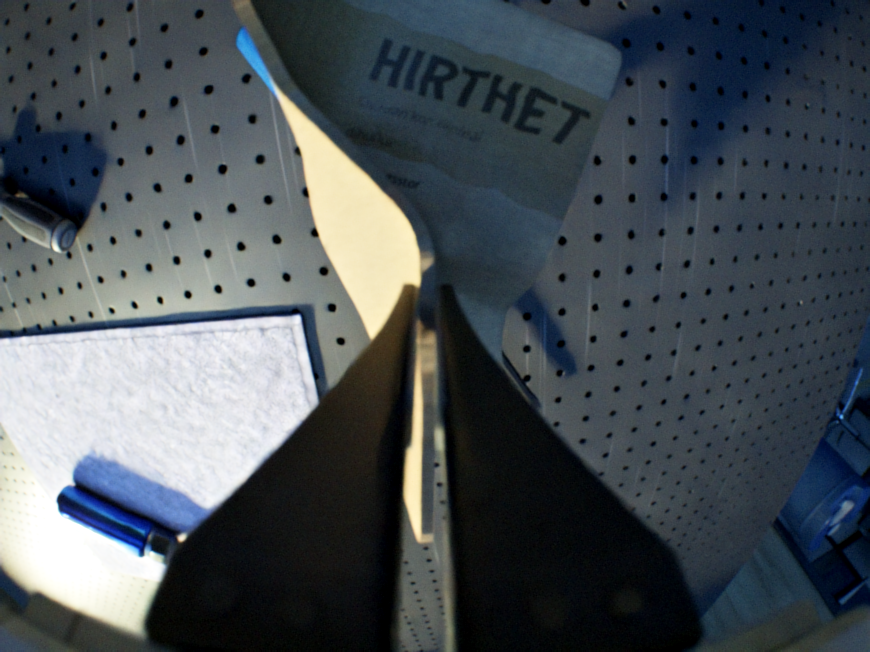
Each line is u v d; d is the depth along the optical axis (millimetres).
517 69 124
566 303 268
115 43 168
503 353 267
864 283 281
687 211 243
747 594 1001
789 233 254
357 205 104
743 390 321
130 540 307
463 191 134
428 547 378
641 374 300
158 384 271
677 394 313
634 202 240
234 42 182
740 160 228
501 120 128
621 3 186
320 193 111
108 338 251
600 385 301
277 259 242
